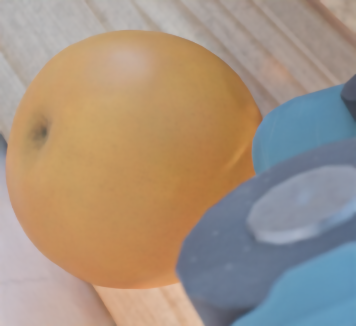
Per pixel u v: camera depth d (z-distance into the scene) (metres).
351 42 0.147
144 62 0.130
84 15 0.211
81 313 0.192
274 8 0.175
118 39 0.137
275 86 0.172
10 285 0.176
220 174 0.127
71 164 0.125
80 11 0.212
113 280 0.138
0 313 0.164
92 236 0.127
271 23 0.175
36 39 0.222
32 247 0.198
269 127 0.089
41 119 0.138
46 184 0.129
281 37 0.173
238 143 0.130
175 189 0.123
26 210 0.135
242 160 0.131
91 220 0.125
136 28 0.199
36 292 0.183
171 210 0.124
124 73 0.128
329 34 0.166
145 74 0.127
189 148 0.124
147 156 0.122
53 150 0.129
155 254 0.130
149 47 0.134
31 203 0.133
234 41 0.180
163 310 0.184
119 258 0.130
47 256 0.143
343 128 0.078
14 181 0.139
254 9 0.178
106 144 0.122
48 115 0.135
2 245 0.187
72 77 0.131
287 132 0.085
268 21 0.175
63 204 0.127
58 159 0.127
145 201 0.123
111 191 0.123
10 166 0.143
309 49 0.168
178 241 0.129
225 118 0.129
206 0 0.187
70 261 0.135
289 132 0.085
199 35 0.187
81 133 0.125
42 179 0.130
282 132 0.086
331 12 0.123
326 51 0.166
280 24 0.173
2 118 0.227
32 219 0.135
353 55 0.162
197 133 0.125
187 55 0.135
